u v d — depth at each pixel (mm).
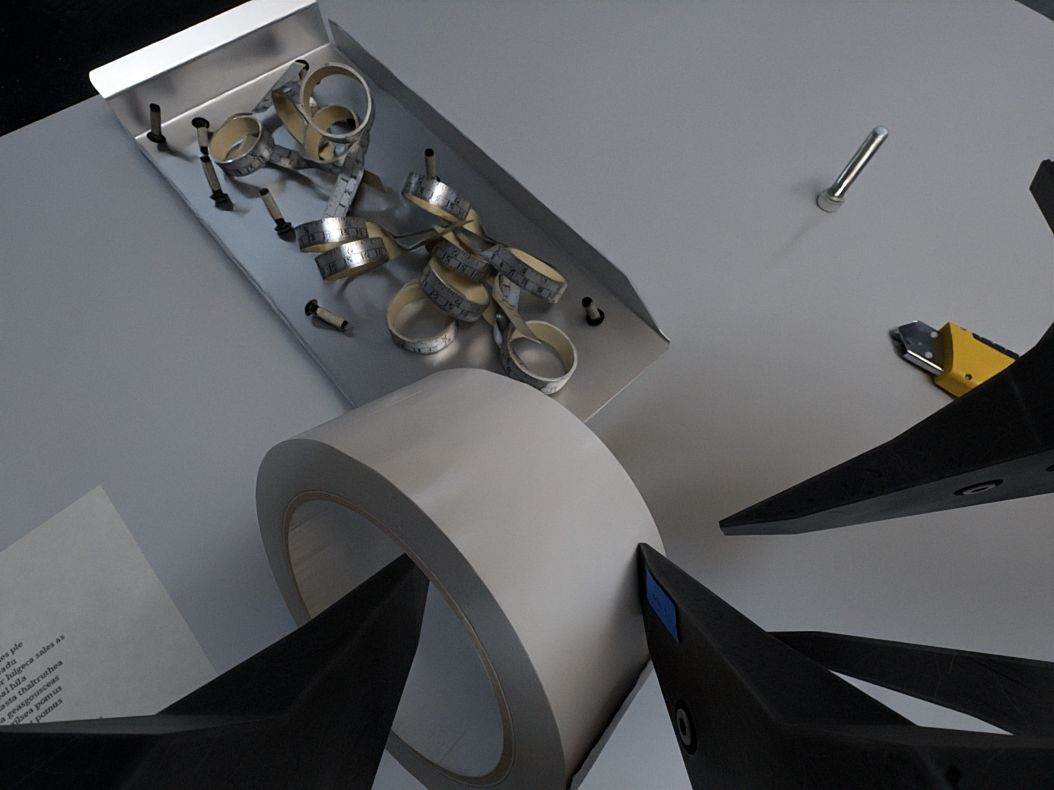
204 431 299
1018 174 393
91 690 248
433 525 96
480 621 98
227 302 334
